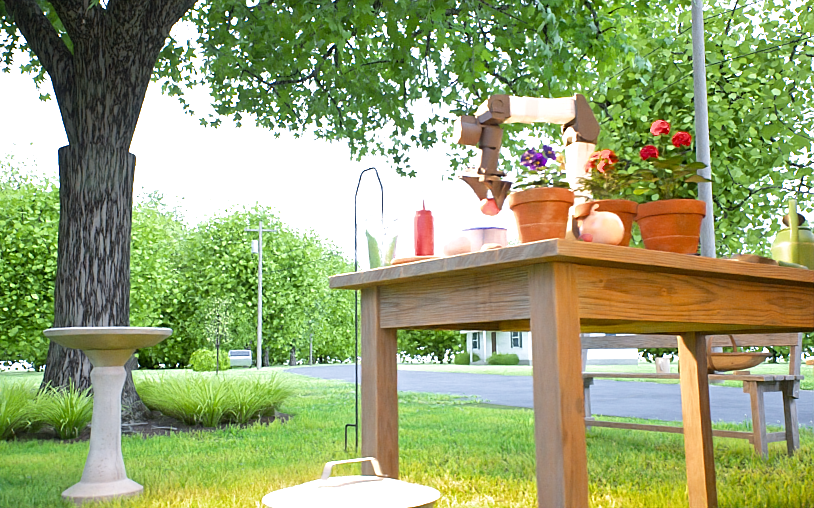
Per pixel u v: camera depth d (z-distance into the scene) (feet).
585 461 4.563
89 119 23.304
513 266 4.835
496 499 9.825
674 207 5.615
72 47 32.375
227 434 18.608
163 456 14.171
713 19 75.472
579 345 4.641
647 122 73.649
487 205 6.600
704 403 8.602
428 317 5.509
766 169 76.046
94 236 22.767
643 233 5.815
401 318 5.753
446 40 43.045
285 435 17.702
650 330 7.041
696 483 8.523
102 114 23.417
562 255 4.358
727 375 13.810
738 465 12.759
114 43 23.468
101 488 10.067
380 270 5.629
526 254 4.512
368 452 5.905
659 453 13.858
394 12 21.847
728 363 14.126
